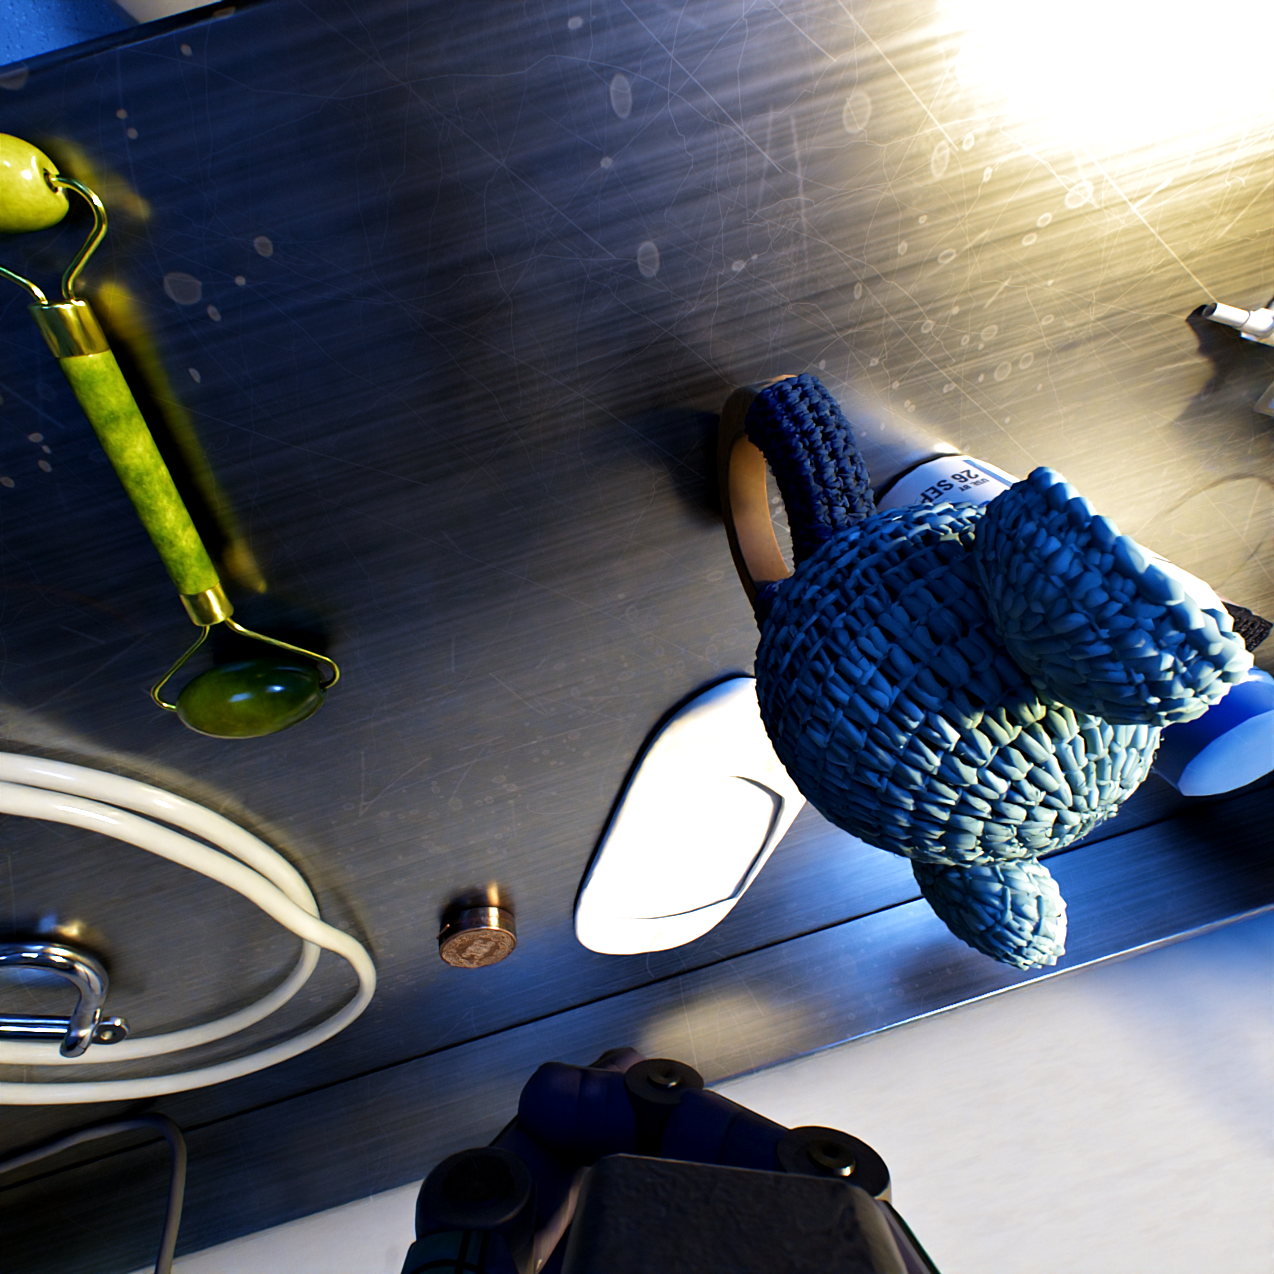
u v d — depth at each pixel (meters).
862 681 0.087
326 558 0.177
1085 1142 0.299
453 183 0.132
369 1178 0.337
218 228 0.129
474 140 0.129
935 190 0.151
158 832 0.213
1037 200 0.157
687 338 0.160
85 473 0.151
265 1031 0.326
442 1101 0.357
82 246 0.120
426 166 0.129
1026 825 0.084
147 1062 0.321
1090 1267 0.269
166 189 0.124
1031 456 0.203
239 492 0.161
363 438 0.159
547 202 0.137
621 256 0.146
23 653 0.176
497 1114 0.346
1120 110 0.148
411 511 0.173
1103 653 0.063
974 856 0.091
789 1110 0.334
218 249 0.131
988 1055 0.332
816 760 0.096
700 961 0.377
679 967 0.376
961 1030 0.343
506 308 0.148
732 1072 0.336
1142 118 0.150
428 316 0.146
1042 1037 0.333
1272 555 0.256
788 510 0.131
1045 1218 0.283
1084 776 0.081
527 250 0.142
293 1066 0.355
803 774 0.102
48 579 0.165
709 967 0.379
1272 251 0.177
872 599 0.089
